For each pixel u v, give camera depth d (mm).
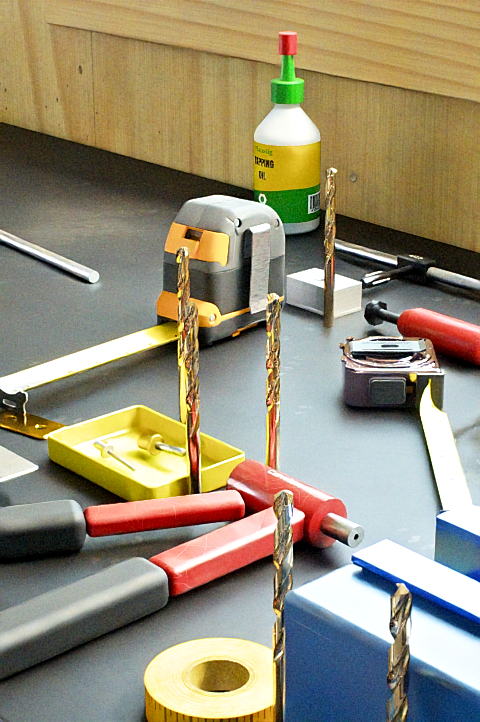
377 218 1383
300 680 582
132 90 1611
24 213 1408
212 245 1045
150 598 714
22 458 851
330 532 774
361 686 555
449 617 559
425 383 952
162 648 697
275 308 809
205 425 940
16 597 741
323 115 1403
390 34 1291
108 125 1658
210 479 847
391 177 1357
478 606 555
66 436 897
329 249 1088
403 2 1271
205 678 659
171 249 1066
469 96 1242
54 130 1739
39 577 760
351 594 575
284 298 1171
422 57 1270
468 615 552
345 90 1374
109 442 911
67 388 998
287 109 1309
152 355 1055
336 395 984
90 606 692
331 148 1406
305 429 933
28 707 653
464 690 516
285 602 578
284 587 596
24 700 658
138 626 715
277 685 608
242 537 754
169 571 725
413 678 532
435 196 1323
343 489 853
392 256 1226
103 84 1647
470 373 1020
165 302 1071
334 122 1395
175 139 1576
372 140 1364
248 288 1076
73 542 776
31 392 992
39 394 989
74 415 956
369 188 1381
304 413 957
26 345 1076
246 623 717
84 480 866
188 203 1072
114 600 700
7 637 666
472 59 1231
